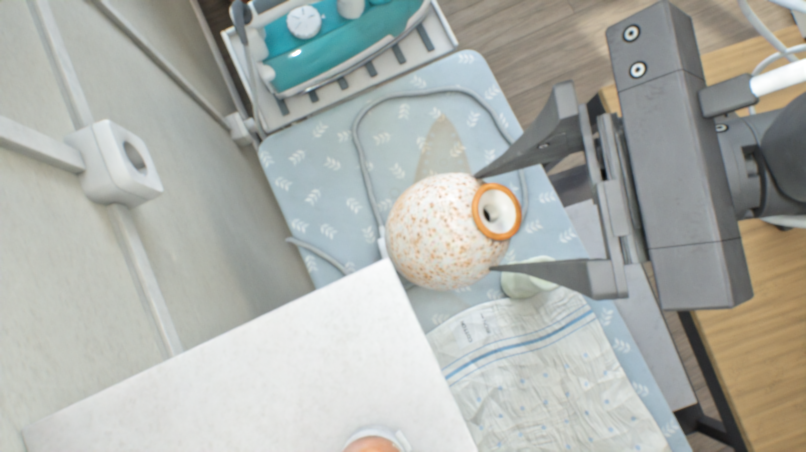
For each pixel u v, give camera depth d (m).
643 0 1.731
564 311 0.665
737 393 0.671
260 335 0.276
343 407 0.270
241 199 1.058
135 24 0.870
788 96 0.738
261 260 0.986
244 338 0.276
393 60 0.746
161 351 0.453
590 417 0.644
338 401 0.270
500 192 0.333
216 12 1.728
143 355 0.424
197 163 0.854
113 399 0.271
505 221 0.332
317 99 0.733
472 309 0.665
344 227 0.686
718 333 0.684
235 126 1.263
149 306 0.458
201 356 0.274
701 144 0.180
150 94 0.772
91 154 0.454
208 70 1.385
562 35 1.712
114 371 0.376
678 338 1.551
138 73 0.762
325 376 0.273
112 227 0.471
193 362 0.274
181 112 0.903
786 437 0.662
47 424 0.269
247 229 0.989
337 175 0.698
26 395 0.287
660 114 0.187
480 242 0.338
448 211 0.338
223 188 0.951
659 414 0.646
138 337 0.429
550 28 1.716
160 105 0.797
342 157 0.702
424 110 0.712
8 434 0.265
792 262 0.699
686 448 0.640
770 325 0.685
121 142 0.471
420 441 0.267
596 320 0.663
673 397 1.284
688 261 0.181
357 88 0.739
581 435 0.640
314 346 0.275
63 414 0.270
